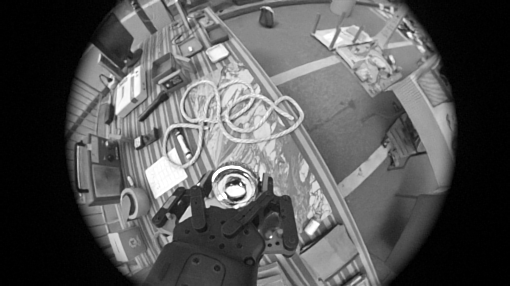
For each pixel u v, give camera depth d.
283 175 0.330
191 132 0.368
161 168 0.338
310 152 0.345
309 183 0.322
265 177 0.164
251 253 0.075
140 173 0.335
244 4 1.645
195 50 0.468
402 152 1.023
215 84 0.391
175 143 0.361
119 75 0.422
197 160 0.346
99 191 0.207
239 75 0.418
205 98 0.398
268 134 0.360
